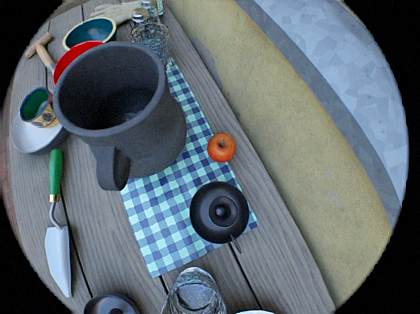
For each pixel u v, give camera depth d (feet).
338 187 0.830
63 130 1.201
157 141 0.914
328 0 0.594
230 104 1.667
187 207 1.174
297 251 1.104
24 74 1.516
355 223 0.789
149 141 0.851
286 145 1.118
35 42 1.550
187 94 1.457
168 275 1.041
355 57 0.539
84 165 1.242
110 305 0.959
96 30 1.541
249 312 0.886
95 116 1.043
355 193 0.739
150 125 0.753
